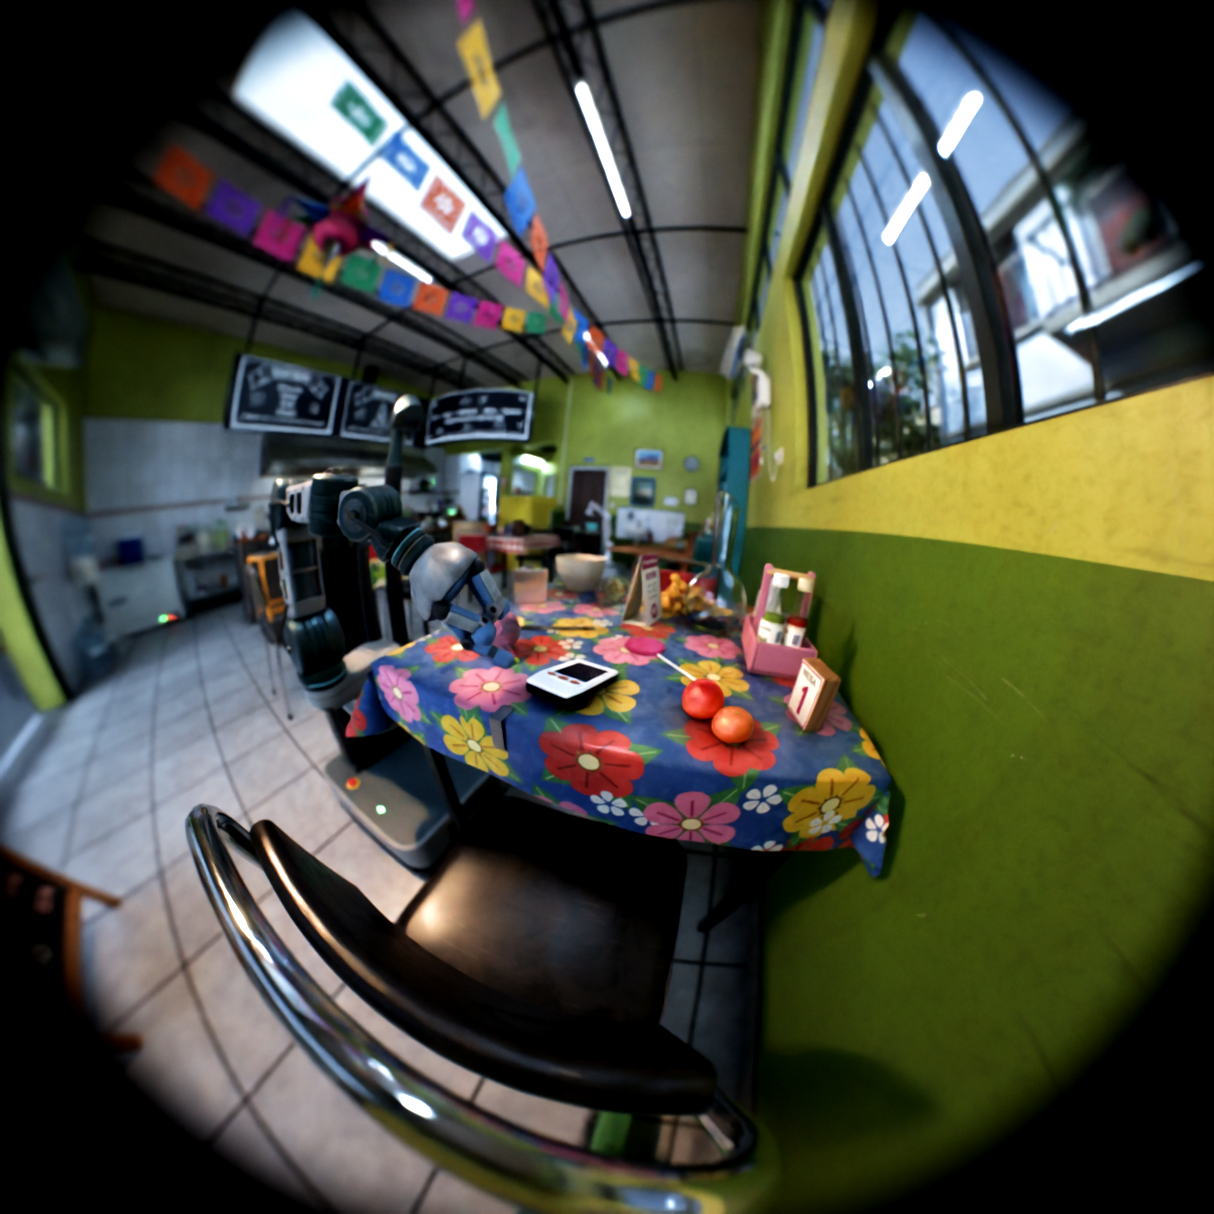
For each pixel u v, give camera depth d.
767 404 1.405
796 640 0.492
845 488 0.622
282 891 0.058
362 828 0.571
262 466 2.324
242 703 0.867
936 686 0.258
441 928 0.223
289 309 1.236
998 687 0.147
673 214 1.183
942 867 0.126
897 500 0.390
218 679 0.916
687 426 5.165
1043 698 0.086
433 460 6.407
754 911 0.496
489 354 4.189
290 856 0.084
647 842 0.447
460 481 6.890
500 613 0.361
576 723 0.360
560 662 0.515
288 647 0.342
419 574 0.304
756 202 0.682
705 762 0.300
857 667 0.510
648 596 0.720
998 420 0.141
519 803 0.514
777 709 0.400
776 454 1.286
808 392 0.923
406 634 0.778
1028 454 0.096
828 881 0.318
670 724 0.369
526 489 7.951
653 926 0.279
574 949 0.236
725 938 0.453
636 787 0.312
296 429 2.072
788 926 0.338
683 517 5.664
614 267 2.072
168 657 0.777
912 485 0.337
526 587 0.809
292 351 2.021
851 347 0.495
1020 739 0.101
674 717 0.384
